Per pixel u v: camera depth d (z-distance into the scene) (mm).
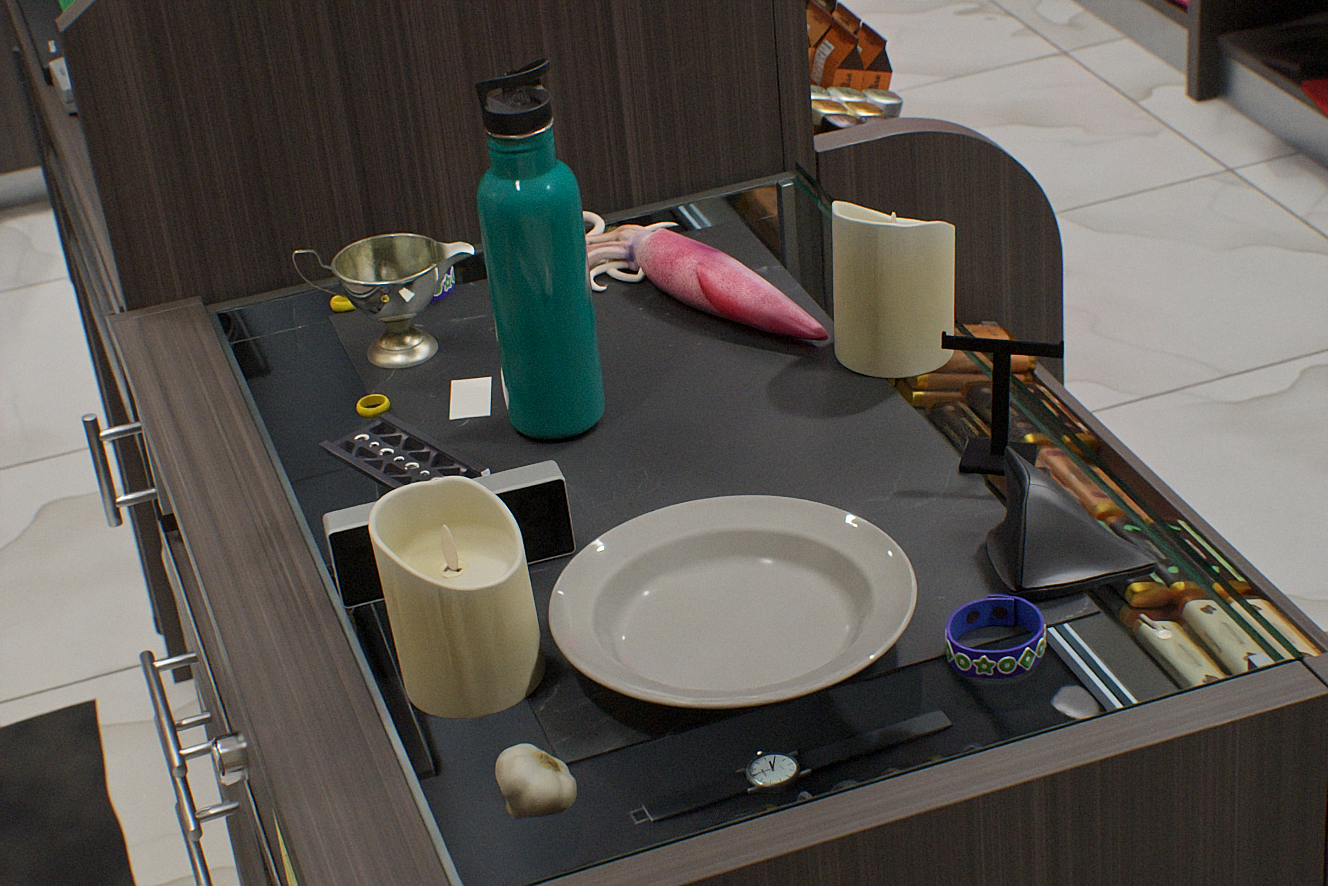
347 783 1485
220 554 1717
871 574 1569
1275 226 4092
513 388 1786
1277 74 4316
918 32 4952
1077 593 1582
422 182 2086
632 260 2006
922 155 2237
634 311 1967
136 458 3091
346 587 1636
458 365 1916
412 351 1922
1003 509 1673
